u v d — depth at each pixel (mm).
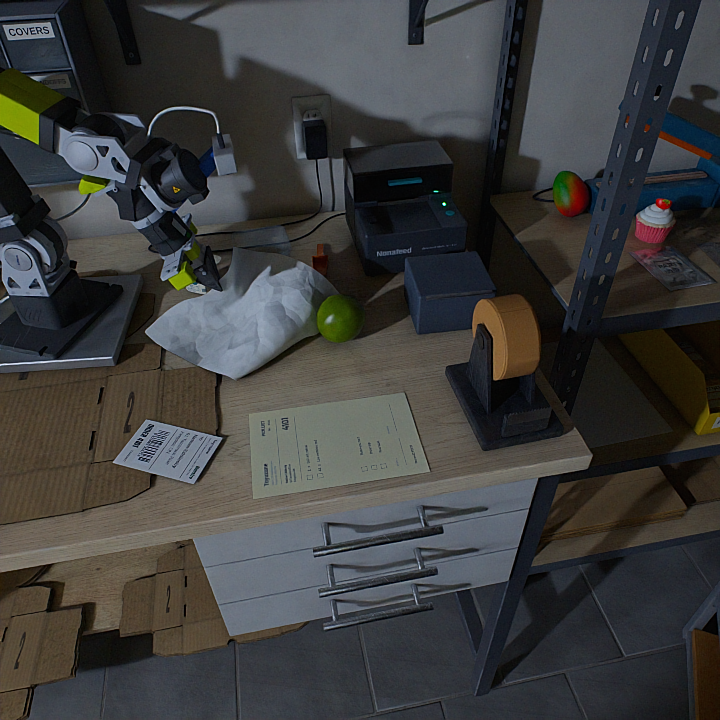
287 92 1071
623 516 1538
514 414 716
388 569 890
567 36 1101
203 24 976
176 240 814
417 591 925
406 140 1172
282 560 817
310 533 787
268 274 917
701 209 1213
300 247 1127
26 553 661
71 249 1134
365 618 893
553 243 1124
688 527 1555
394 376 861
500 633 1146
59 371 875
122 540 678
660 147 1293
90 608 1363
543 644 1458
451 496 794
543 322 1571
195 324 942
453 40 1067
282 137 1122
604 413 1342
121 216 782
